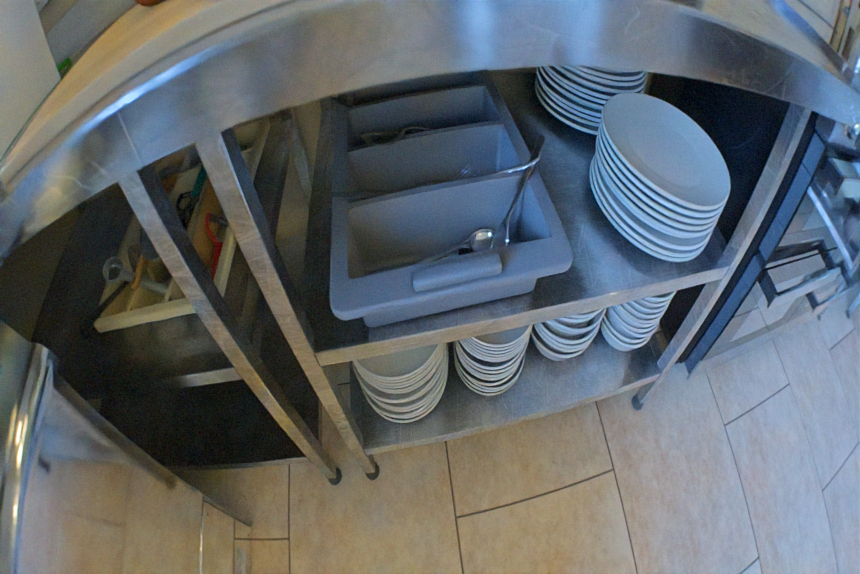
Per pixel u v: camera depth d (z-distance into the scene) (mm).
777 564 644
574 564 792
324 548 852
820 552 595
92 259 684
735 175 647
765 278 613
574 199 640
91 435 354
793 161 457
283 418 642
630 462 899
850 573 491
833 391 850
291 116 840
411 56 233
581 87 652
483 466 939
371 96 748
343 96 674
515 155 554
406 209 528
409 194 516
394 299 430
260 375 546
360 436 785
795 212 476
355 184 612
